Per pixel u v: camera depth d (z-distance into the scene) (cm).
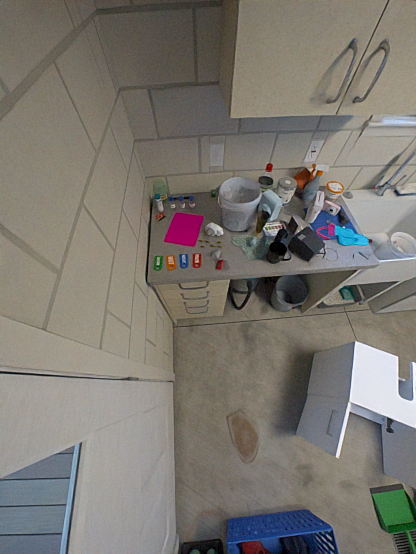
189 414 146.6
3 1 27.2
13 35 28.9
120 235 71.0
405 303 154.9
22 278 29.2
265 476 128.5
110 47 67.1
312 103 62.3
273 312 181.5
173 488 121.2
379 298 168.7
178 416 146.1
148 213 116.1
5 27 27.6
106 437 49.5
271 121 92.7
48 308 34.3
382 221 141.7
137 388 75.9
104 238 58.3
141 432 75.2
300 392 151.3
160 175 114.1
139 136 94.4
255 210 116.6
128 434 63.1
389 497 120.5
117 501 51.1
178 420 144.9
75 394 39.5
